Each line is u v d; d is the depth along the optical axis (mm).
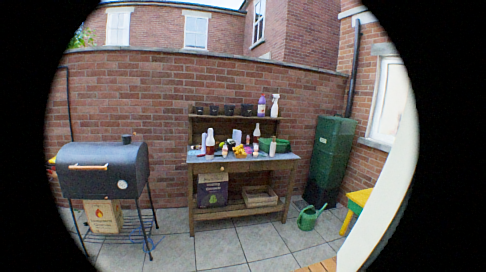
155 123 1745
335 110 2270
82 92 1483
